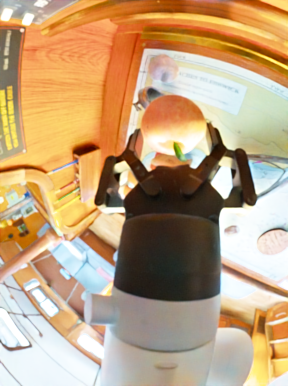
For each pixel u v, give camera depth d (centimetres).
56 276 252.4
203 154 27.8
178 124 13.1
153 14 16.5
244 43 14.6
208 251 6.9
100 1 7.3
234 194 10.6
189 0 5.3
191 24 16.7
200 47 18.7
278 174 21.0
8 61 11.4
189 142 14.6
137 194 12.0
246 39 14.0
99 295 6.2
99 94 32.4
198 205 10.2
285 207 22.0
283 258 25.3
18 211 209.1
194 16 14.1
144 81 26.9
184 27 17.8
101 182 13.5
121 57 26.5
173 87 24.8
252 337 100.1
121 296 6.2
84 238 255.9
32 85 17.6
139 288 6.0
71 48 19.1
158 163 22.3
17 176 22.2
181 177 11.9
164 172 12.5
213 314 5.3
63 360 70.2
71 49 19.3
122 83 29.5
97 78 29.0
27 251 32.0
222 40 16.2
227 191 28.1
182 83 23.6
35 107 20.5
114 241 244.1
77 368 69.6
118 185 15.3
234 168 12.9
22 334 62.3
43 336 90.6
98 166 41.8
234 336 7.7
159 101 13.7
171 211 10.5
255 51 14.4
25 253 31.3
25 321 90.1
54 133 27.2
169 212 10.5
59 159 31.8
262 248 26.9
